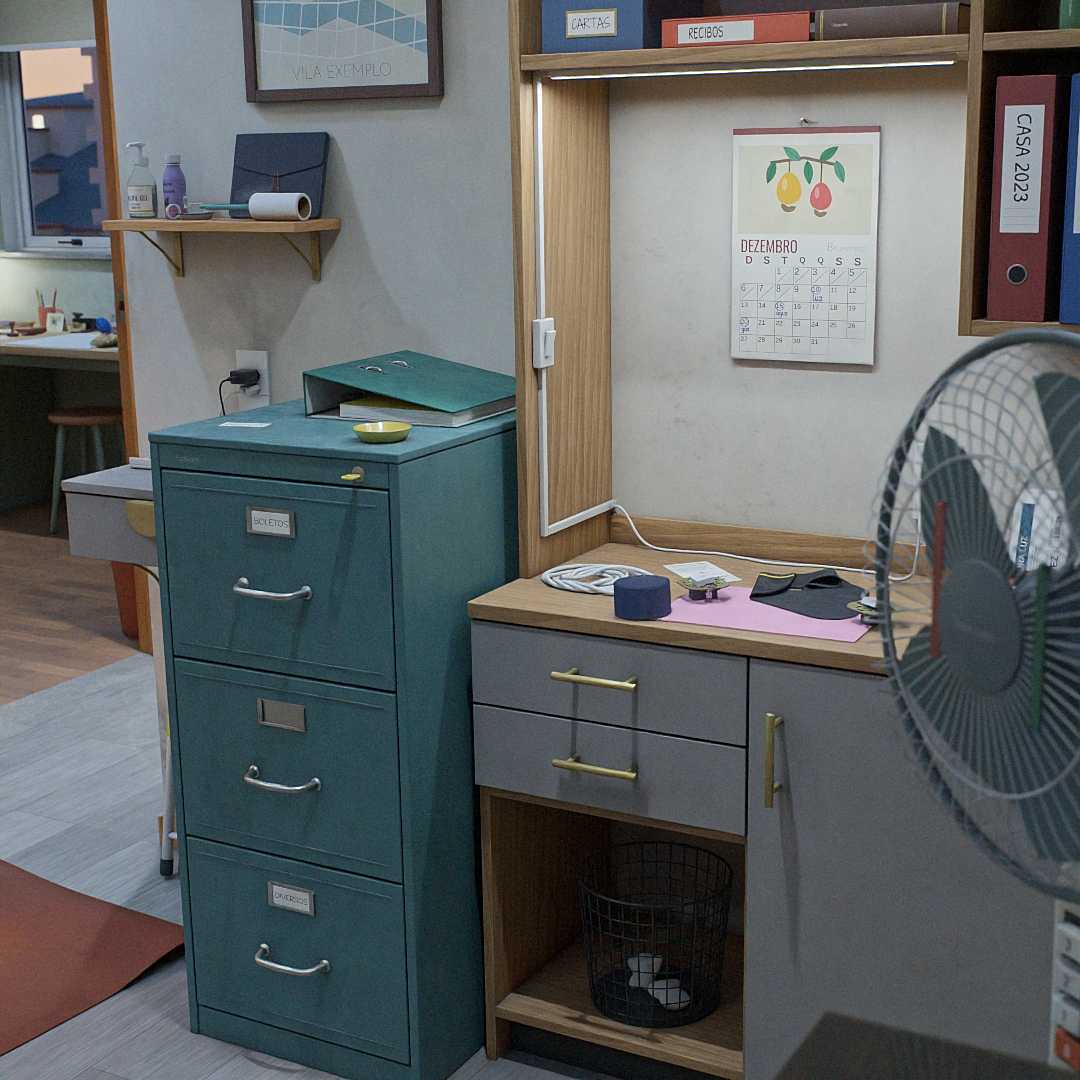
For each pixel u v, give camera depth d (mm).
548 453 2722
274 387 3254
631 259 2831
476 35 2886
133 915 3265
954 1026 2332
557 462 2752
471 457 2595
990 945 2282
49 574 6029
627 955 2910
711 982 2687
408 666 2496
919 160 2564
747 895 2449
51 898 3328
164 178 3187
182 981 3052
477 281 2985
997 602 1124
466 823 2691
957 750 1292
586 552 2875
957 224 2556
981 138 2235
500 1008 2740
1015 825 2229
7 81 7160
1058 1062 1292
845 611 2470
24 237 7320
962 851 2273
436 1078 2686
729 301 2762
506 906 2746
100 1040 2854
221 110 3179
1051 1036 1299
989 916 2274
